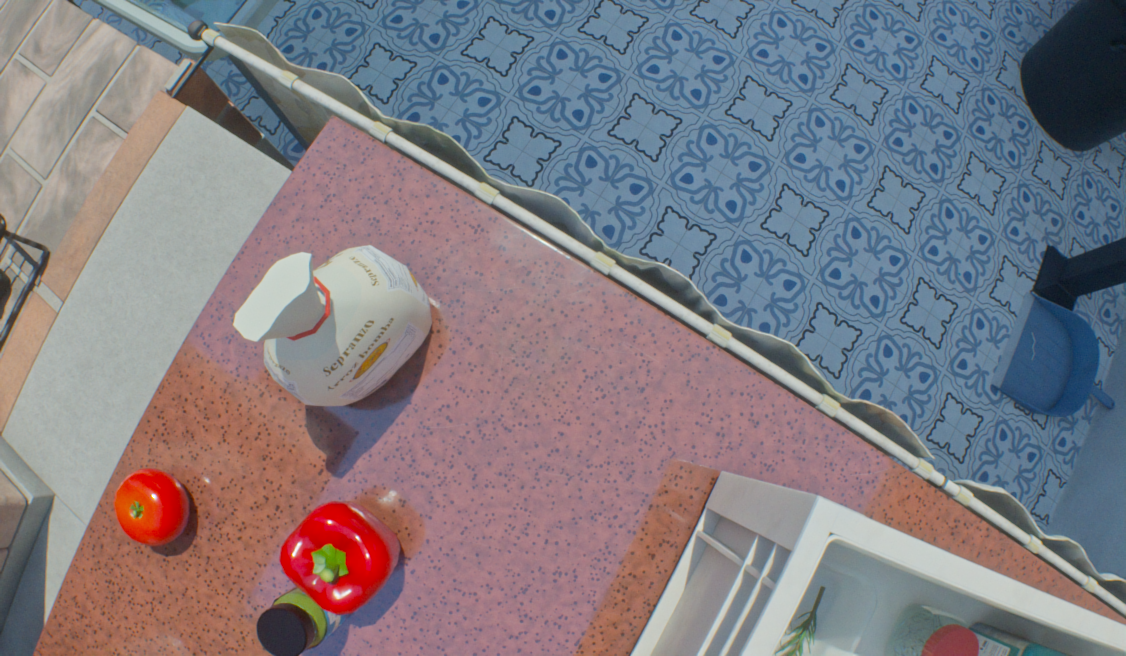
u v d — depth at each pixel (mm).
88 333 604
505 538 540
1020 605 318
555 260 572
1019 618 511
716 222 1565
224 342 562
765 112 1606
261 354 561
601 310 566
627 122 1600
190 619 527
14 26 794
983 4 1668
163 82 771
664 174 1582
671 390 557
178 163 628
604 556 538
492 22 1640
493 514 543
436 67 1622
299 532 458
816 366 1518
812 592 520
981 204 1576
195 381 558
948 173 1587
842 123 1603
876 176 1584
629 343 562
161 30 804
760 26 1641
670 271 584
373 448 550
